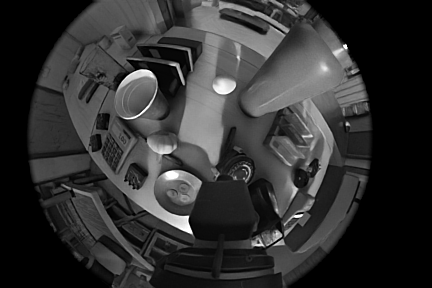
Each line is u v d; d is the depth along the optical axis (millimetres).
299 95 69
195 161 221
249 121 218
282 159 198
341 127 192
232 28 220
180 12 197
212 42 222
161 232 1093
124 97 133
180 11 192
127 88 131
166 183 216
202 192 56
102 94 235
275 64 69
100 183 1175
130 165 207
